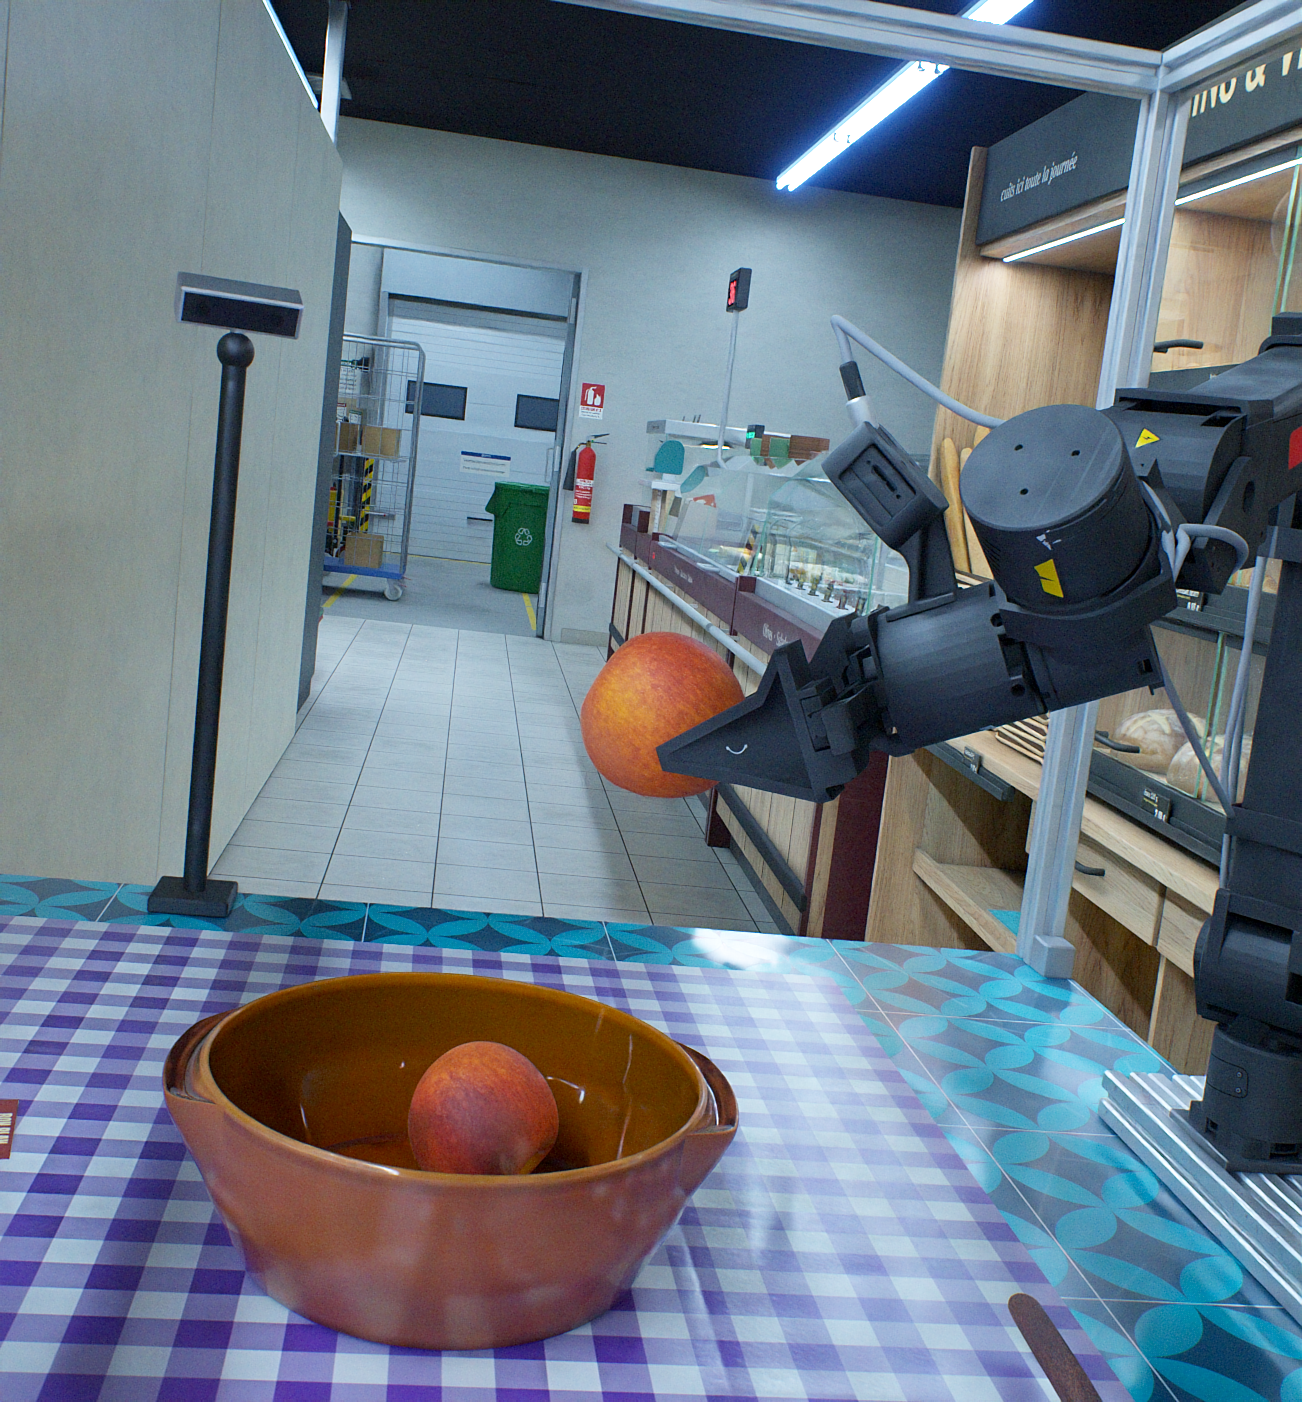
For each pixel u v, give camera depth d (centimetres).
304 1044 81.1
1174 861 216.5
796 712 59.2
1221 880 88.7
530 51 727.5
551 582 990.1
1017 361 342.9
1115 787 244.8
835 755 57.5
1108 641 58.3
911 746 64.1
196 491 330.7
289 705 562.6
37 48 190.9
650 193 963.9
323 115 681.0
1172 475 61.8
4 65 179.2
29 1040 91.2
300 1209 63.2
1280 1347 74.4
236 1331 65.0
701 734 63.5
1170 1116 92.9
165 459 294.3
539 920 126.8
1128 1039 115.8
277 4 700.0
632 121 851.0
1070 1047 112.5
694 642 67.6
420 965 112.3
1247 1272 81.5
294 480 509.2
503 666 857.4
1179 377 237.2
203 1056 70.3
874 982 121.7
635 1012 108.3
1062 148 290.3
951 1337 71.5
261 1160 64.1
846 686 65.8
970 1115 97.7
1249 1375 71.6
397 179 945.8
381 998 83.9
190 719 351.4
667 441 796.1
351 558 1115.8
